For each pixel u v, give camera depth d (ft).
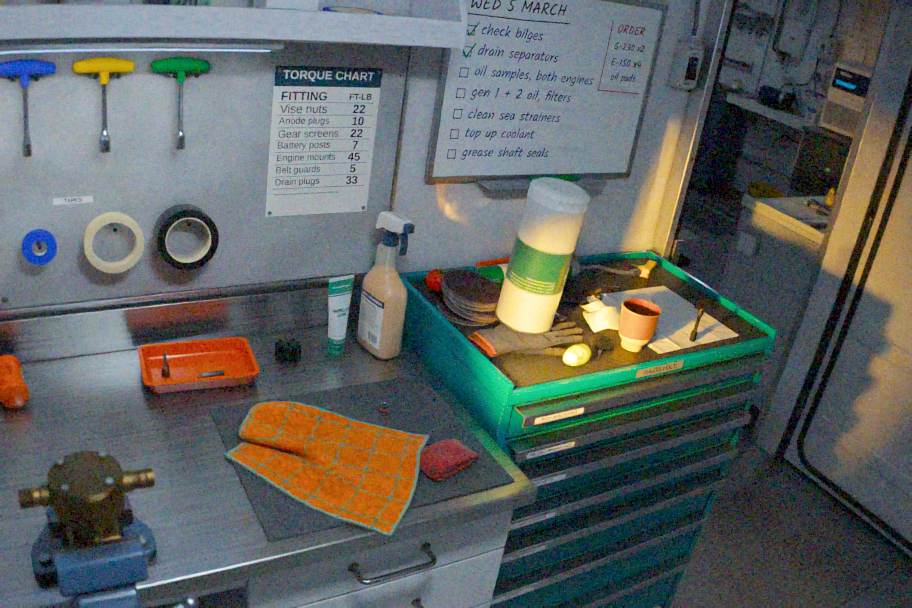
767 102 19.281
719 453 5.979
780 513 9.017
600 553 5.805
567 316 5.524
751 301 10.733
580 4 5.332
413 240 5.568
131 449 3.925
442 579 4.404
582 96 5.712
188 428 4.173
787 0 18.793
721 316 5.943
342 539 3.635
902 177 8.196
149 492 3.669
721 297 6.159
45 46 3.292
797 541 8.576
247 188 4.742
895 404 8.554
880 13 16.535
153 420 4.176
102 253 4.385
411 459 4.176
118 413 4.170
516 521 4.966
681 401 5.462
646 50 5.819
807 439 9.697
